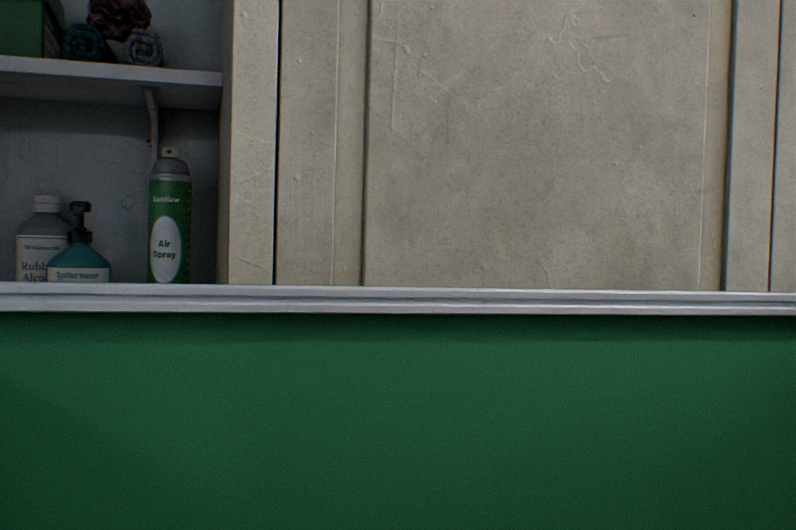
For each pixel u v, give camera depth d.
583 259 0.782
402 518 0.643
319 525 0.627
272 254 0.707
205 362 0.602
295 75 0.706
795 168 0.836
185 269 1.083
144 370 0.591
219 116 1.169
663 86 0.797
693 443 0.706
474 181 0.752
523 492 0.668
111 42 1.136
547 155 0.769
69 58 0.963
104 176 1.141
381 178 0.730
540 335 0.667
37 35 0.948
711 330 0.706
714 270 0.824
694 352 0.703
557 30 0.767
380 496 0.638
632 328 0.687
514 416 0.664
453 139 0.746
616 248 0.791
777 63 0.829
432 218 0.743
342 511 0.631
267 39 0.699
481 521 0.660
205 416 0.603
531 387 0.666
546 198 0.771
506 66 0.756
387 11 0.726
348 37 0.723
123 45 1.141
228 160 0.725
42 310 0.554
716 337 0.707
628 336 0.686
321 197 0.716
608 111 0.783
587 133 0.779
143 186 1.154
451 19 0.741
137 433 0.592
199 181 1.173
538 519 0.672
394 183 0.733
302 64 0.707
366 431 0.634
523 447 0.667
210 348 0.602
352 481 0.632
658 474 0.698
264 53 0.699
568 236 0.778
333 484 0.629
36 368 0.573
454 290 0.626
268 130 0.702
